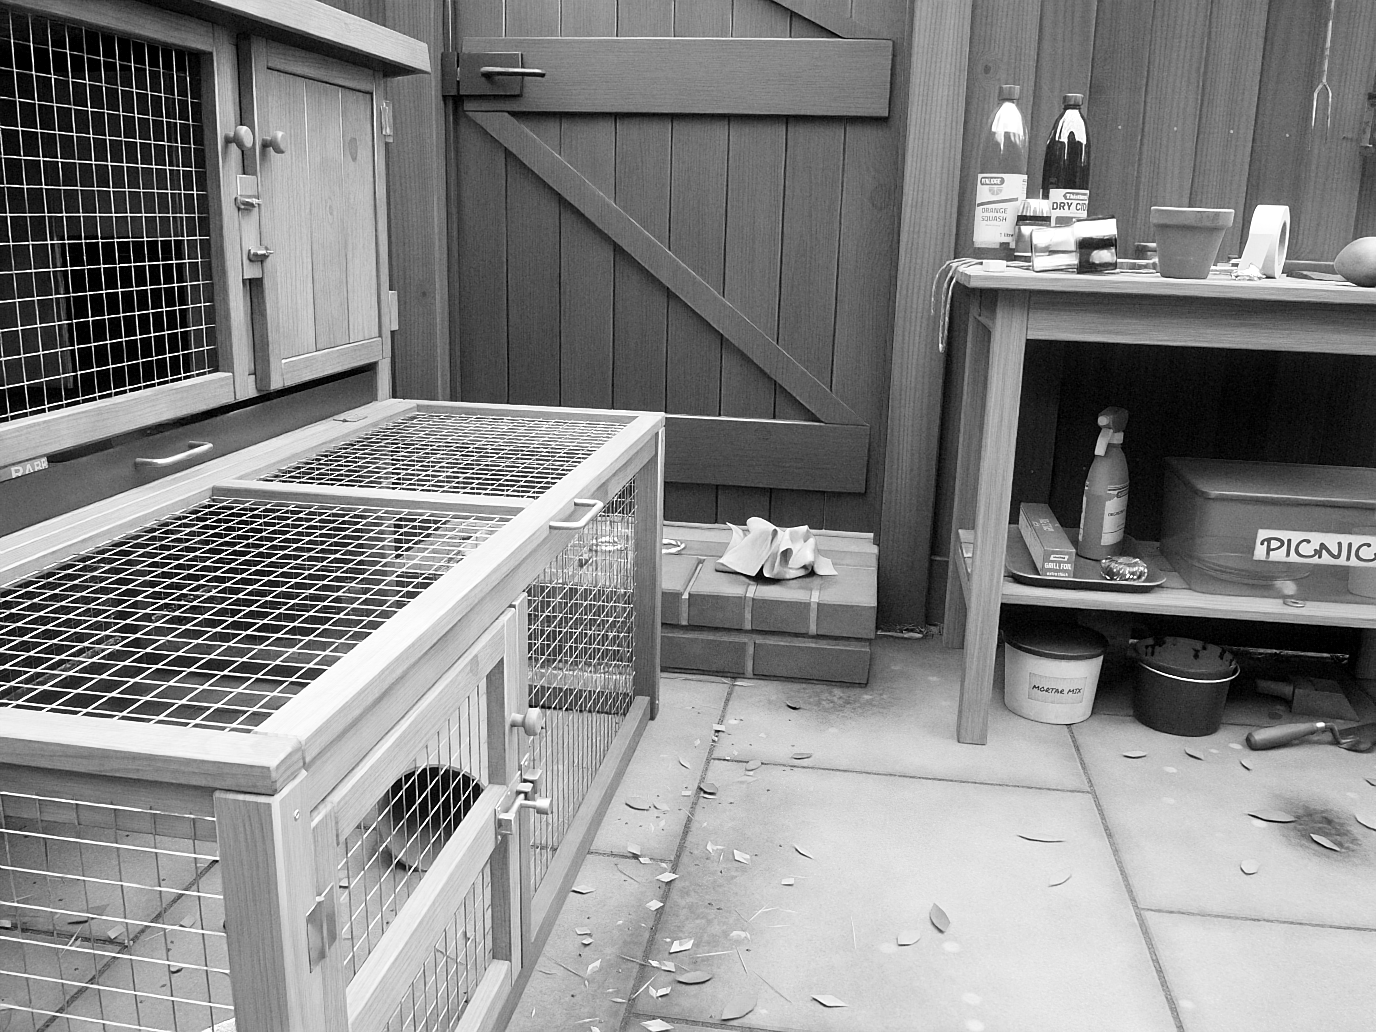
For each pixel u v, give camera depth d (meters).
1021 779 1.716
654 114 2.240
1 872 1.394
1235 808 1.641
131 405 1.168
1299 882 1.453
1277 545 1.785
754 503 2.401
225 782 0.637
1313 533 1.770
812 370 2.318
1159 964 1.289
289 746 0.650
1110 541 1.972
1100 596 1.802
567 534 1.273
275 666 1.977
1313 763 1.786
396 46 1.645
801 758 1.767
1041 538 1.874
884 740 1.836
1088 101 2.077
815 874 1.452
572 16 2.227
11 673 1.878
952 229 2.136
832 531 2.448
